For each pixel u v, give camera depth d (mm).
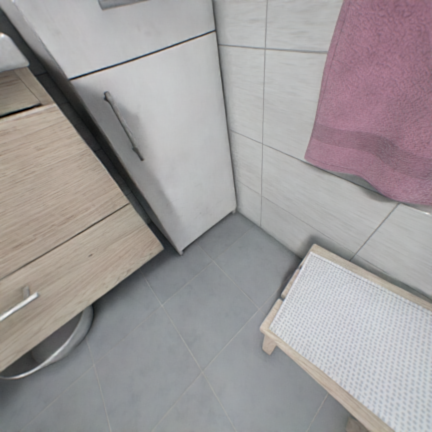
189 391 669
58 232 427
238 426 607
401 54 269
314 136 417
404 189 334
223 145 766
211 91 609
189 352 736
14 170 333
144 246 620
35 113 314
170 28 460
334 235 654
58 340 827
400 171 323
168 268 968
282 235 913
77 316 877
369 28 270
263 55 480
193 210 854
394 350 342
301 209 704
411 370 326
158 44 460
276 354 698
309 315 387
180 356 733
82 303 577
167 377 700
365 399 310
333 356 345
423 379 319
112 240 529
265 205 873
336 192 549
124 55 431
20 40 552
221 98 647
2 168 323
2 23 525
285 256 924
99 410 677
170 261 991
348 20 282
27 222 382
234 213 1131
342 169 422
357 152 380
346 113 345
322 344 357
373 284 408
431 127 273
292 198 706
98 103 443
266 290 839
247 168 810
